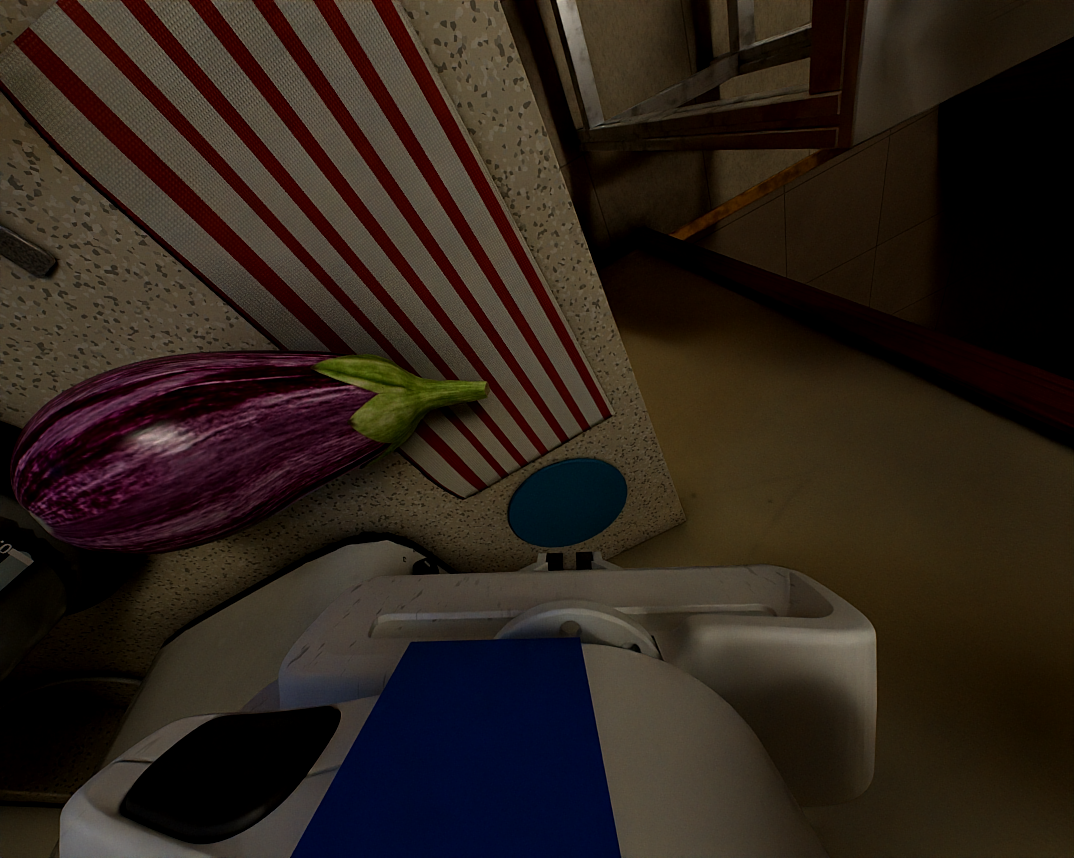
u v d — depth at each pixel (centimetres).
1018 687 25.5
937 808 23.6
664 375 62.8
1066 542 29.3
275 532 30.6
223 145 17.0
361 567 29.3
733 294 70.5
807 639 10.6
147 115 15.9
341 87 16.8
